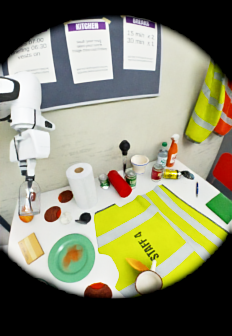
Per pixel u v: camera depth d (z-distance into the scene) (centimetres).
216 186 144.0
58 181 80.2
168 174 77.6
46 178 76.1
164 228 54.4
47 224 60.0
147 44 55.0
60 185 82.3
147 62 59.7
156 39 54.7
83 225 59.1
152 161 99.3
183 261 41.6
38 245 49.7
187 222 55.3
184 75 72.1
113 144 80.3
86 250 48.4
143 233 53.6
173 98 78.1
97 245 50.9
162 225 55.6
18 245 50.2
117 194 74.0
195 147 113.2
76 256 46.8
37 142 29.3
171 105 80.4
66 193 76.7
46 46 43.2
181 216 58.3
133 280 38.6
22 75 32.7
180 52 63.5
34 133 29.3
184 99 81.4
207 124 84.2
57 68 49.1
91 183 59.9
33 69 46.0
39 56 44.3
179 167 90.4
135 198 69.6
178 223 55.5
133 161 86.5
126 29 48.7
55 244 50.0
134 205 66.4
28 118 32.9
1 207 74.7
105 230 56.2
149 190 74.7
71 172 58.1
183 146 105.8
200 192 69.4
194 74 73.9
